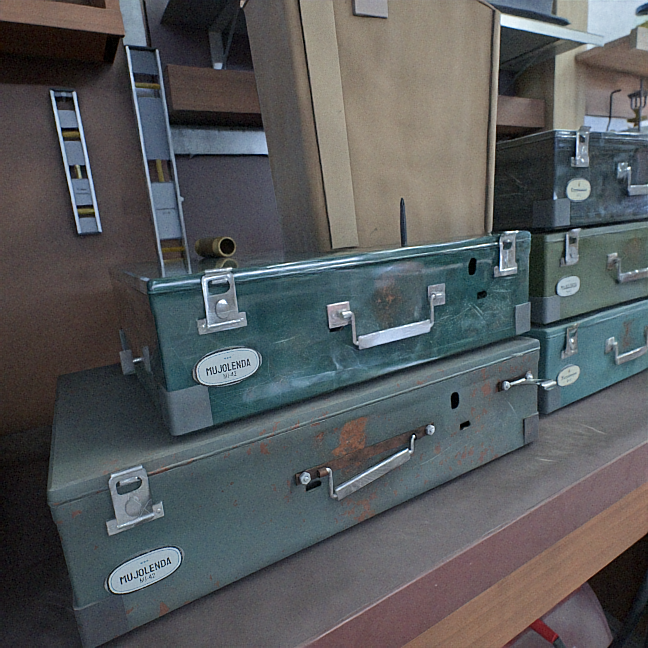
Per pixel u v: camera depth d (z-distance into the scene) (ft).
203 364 1.165
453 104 1.724
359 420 1.416
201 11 2.514
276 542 1.338
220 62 2.796
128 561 1.117
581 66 3.986
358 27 1.502
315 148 1.507
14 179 2.371
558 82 3.862
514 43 3.417
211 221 2.922
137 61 2.462
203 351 1.169
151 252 2.764
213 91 2.533
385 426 1.487
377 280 1.426
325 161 1.509
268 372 1.274
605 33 4.237
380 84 1.565
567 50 3.676
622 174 2.182
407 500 1.628
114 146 2.583
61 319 2.572
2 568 1.460
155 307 1.090
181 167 2.782
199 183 2.850
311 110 1.479
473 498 1.606
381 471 1.473
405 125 1.635
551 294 2.082
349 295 1.379
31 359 2.525
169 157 2.614
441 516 1.525
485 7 1.719
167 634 1.162
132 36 2.533
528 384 1.676
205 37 2.746
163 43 2.635
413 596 1.272
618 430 1.991
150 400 1.523
